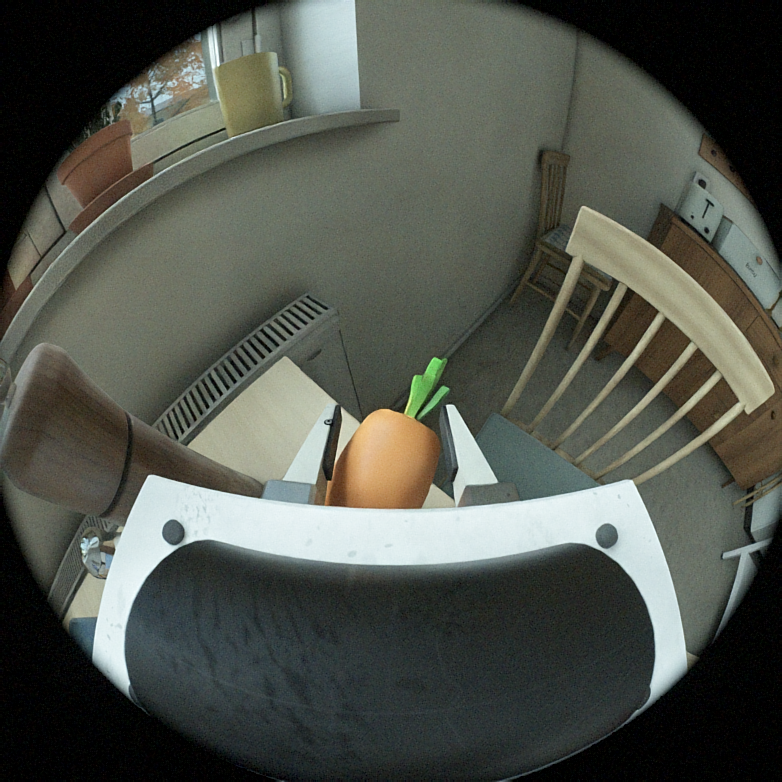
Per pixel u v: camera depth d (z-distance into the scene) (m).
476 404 1.029
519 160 0.580
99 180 0.078
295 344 0.314
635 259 0.205
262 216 0.250
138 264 0.163
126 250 0.142
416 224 0.475
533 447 0.473
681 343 0.649
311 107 0.243
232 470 0.136
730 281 0.319
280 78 0.192
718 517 0.573
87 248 0.086
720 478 0.689
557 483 0.433
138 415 0.245
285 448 0.184
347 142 0.251
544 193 0.759
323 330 0.332
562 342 1.196
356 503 0.091
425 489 0.102
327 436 0.095
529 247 1.226
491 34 0.148
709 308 0.150
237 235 0.242
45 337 0.091
